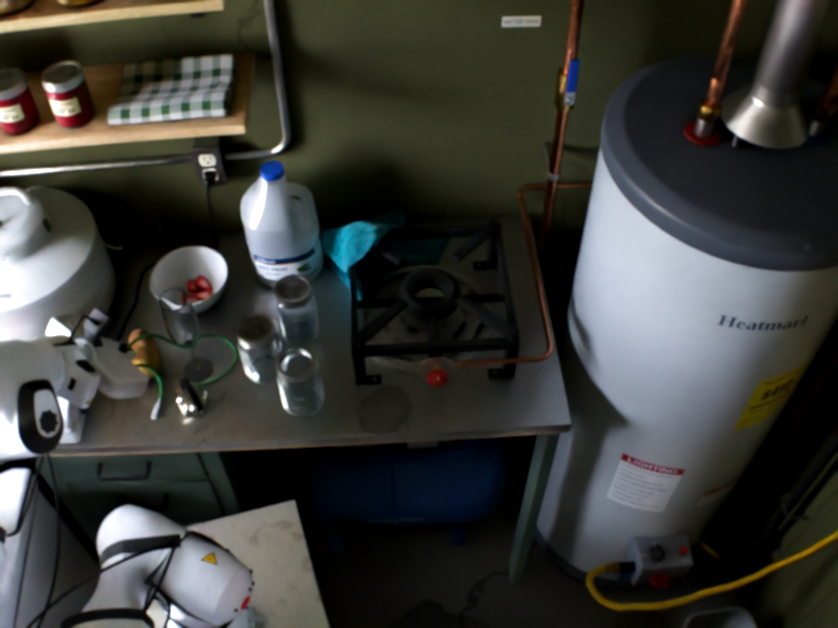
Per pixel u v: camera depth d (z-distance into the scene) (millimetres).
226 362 1665
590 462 1846
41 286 1530
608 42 1557
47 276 1540
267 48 1530
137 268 1821
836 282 1274
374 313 1720
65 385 1271
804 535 1896
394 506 2132
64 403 1502
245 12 1466
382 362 1662
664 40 1557
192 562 1187
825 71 1620
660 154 1305
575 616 2239
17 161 1691
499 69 1598
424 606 2265
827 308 1337
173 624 1359
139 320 1732
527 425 1571
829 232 1204
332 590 2295
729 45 1186
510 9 1493
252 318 1566
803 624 1892
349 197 1841
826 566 1785
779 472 2038
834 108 1285
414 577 2317
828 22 1526
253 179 1782
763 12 1509
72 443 1551
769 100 1242
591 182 1843
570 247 2006
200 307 1687
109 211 1824
